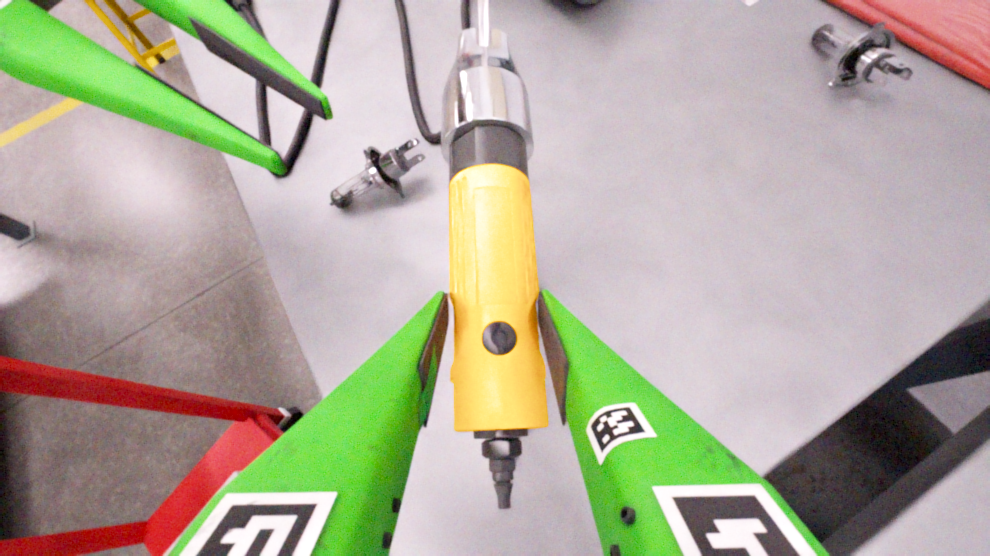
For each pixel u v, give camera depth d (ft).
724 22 1.253
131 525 2.983
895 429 2.925
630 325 0.925
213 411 2.946
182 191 5.366
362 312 1.027
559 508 0.802
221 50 0.636
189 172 5.488
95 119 6.216
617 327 0.928
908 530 0.717
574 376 0.366
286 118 1.343
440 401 0.915
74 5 7.675
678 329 0.908
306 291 1.073
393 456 0.281
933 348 1.953
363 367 0.365
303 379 4.114
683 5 1.306
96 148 5.944
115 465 4.019
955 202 0.937
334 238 1.128
